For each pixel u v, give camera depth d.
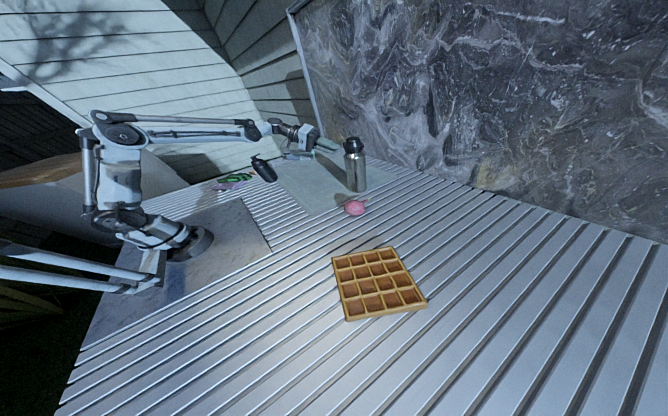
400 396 0.249
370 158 0.921
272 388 0.273
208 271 0.460
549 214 0.478
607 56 0.285
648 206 0.350
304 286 0.400
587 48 0.293
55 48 1.371
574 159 0.385
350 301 0.339
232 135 0.448
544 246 0.398
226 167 2.655
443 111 0.523
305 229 0.553
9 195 0.959
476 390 0.243
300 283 0.408
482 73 0.408
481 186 0.582
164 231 0.442
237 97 2.165
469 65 0.416
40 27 1.290
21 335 1.041
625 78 0.285
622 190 0.362
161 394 0.285
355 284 0.364
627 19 0.256
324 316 0.344
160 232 0.435
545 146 0.406
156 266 0.399
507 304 0.319
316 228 0.549
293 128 0.511
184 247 0.491
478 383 0.248
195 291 0.417
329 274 0.416
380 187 0.691
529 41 0.331
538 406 0.225
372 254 0.418
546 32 0.312
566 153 0.388
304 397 0.260
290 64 1.129
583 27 0.284
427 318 0.318
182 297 0.409
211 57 1.833
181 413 0.272
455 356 0.273
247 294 0.404
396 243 0.461
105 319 0.392
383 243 0.477
